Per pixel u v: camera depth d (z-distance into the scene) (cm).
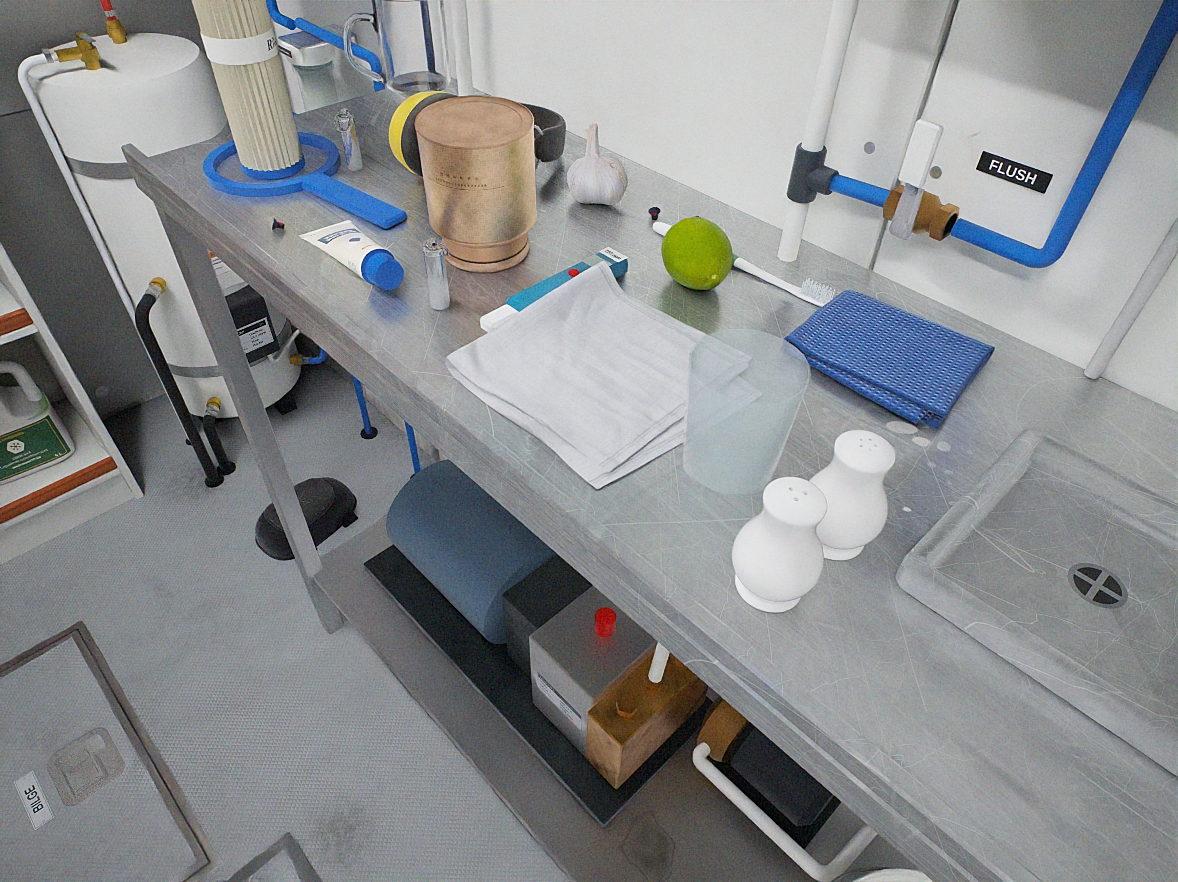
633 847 102.1
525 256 70.0
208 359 160.9
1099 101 51.4
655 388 56.7
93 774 126.7
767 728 40.9
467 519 114.5
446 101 64.2
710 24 69.8
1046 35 51.8
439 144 59.0
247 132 76.1
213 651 140.7
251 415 105.8
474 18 92.5
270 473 113.5
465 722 113.8
